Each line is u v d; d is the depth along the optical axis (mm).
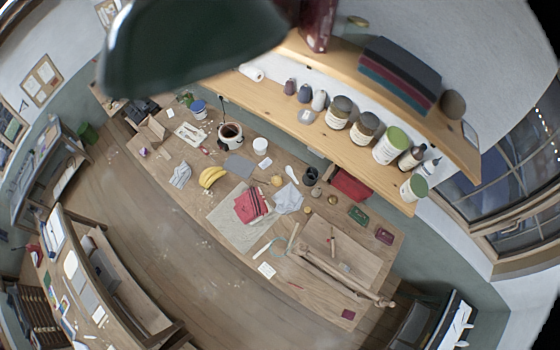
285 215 1161
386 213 1091
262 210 1097
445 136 343
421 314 1222
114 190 2180
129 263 1805
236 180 1255
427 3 227
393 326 1475
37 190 1796
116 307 1003
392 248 1051
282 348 1477
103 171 2303
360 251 1008
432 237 891
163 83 166
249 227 1131
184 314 1614
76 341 658
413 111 370
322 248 1025
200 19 149
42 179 1861
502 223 472
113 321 836
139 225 2000
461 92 336
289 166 1256
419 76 319
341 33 492
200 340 1496
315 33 397
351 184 1020
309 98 786
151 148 1369
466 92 320
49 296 779
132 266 1794
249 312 1652
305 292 973
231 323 1598
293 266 1038
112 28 143
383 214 1123
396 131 598
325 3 307
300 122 762
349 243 1031
